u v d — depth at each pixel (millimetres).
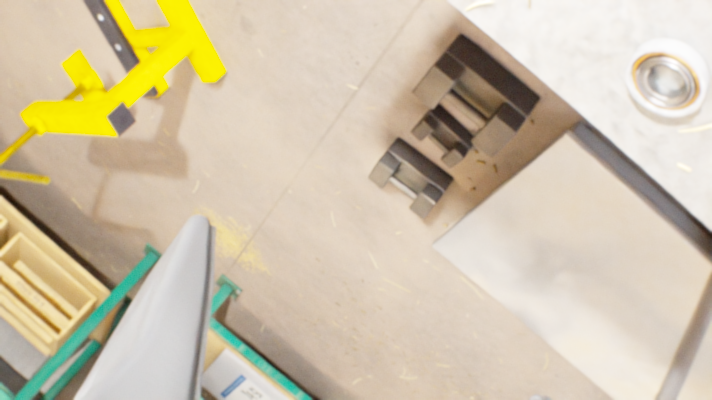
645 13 304
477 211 1703
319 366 2849
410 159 1780
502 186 1615
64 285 3052
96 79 1957
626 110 340
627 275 1579
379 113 1787
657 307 1590
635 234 1493
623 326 1688
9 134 3006
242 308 2874
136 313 94
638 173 1473
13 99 2779
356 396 2851
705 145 328
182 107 2208
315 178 2089
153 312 82
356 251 2215
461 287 2059
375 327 2441
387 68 1679
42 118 1867
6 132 3009
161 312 83
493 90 1476
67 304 3176
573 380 2062
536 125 1558
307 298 2553
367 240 2150
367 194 2013
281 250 2438
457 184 1803
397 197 1955
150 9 1987
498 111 1459
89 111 1747
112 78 2310
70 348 2734
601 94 342
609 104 343
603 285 1638
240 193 2346
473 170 1744
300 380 3027
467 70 1477
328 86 1820
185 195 2540
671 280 1519
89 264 3449
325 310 2542
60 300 3173
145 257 2943
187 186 2493
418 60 1616
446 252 1859
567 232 1594
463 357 2281
